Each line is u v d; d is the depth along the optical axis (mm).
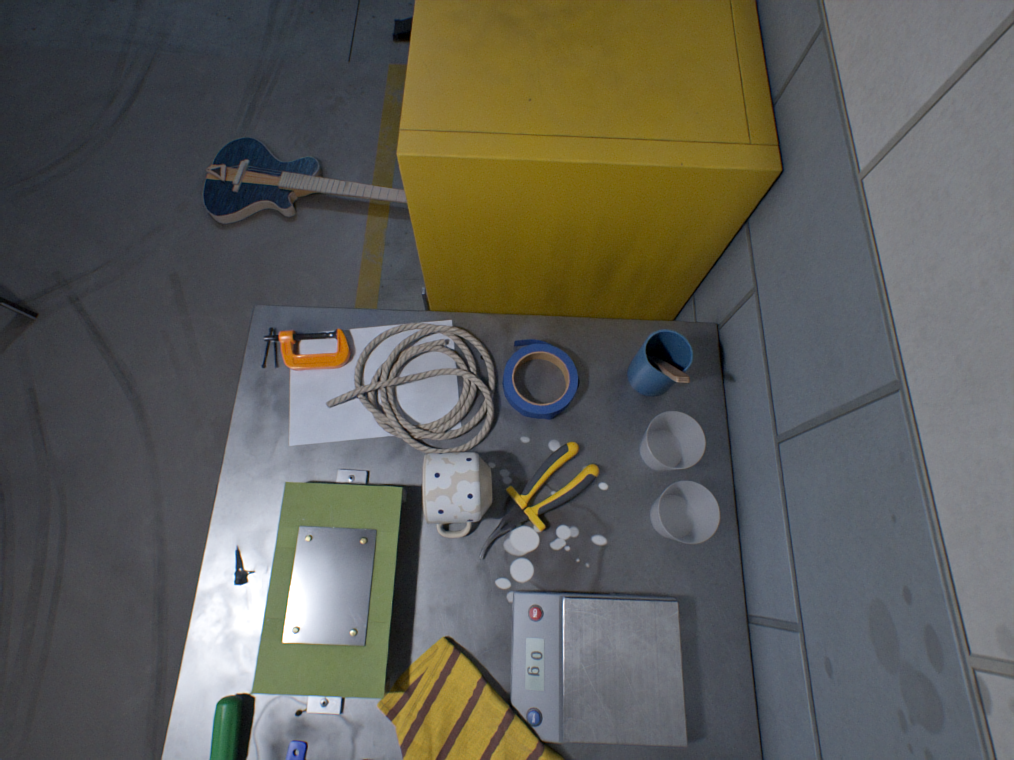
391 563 650
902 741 423
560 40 688
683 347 714
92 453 1631
